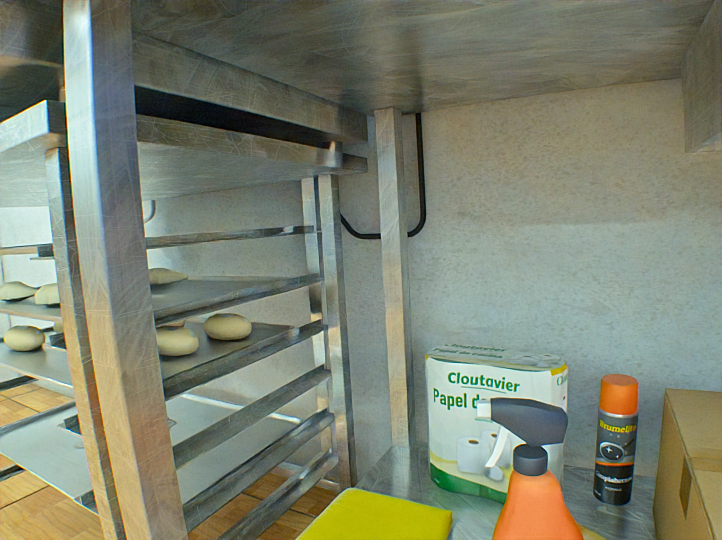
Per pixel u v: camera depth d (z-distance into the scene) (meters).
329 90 0.667
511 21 0.441
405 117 0.898
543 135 0.780
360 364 1.026
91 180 0.317
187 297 0.749
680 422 0.483
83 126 0.315
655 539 0.547
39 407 1.619
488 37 0.484
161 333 0.743
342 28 0.446
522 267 0.829
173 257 1.286
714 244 0.673
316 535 0.592
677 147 0.681
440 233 0.896
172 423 0.928
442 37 0.482
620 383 0.617
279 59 0.522
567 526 0.411
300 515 0.965
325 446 0.980
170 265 1.298
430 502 0.687
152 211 1.246
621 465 0.618
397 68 0.582
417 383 0.964
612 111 0.721
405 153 0.909
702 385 0.705
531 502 0.412
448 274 0.899
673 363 0.724
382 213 0.824
